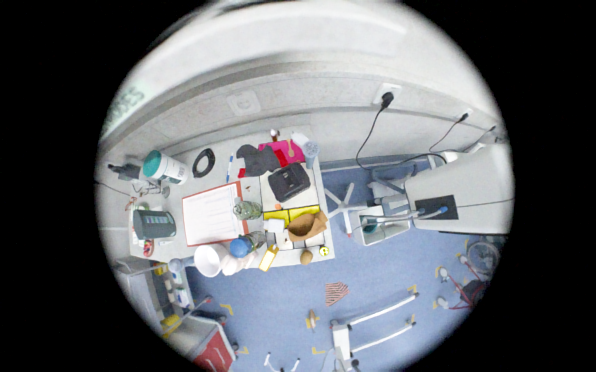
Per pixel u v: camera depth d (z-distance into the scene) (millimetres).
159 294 707
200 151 483
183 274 857
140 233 247
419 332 890
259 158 443
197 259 332
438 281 1084
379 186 1226
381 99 327
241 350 879
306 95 316
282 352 905
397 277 1141
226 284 1117
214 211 423
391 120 540
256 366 805
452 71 206
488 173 84
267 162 446
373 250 1224
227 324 981
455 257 1147
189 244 391
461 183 132
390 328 966
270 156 438
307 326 1019
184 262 282
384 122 558
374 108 457
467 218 123
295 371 802
